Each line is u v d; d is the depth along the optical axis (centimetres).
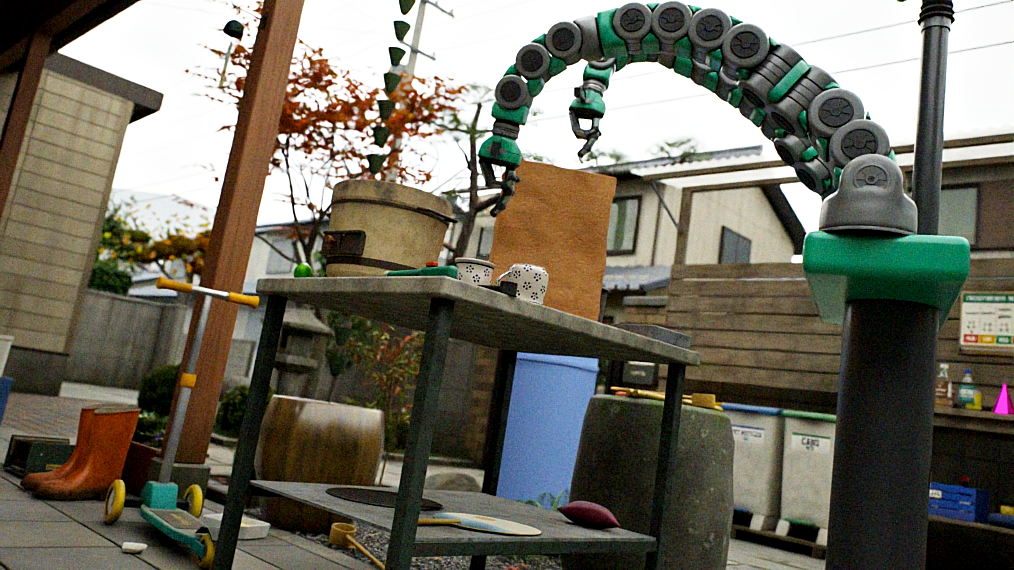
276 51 277.6
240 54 641.2
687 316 538.3
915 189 163.2
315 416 257.2
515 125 168.7
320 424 256.4
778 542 443.7
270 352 181.8
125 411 261.1
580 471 231.9
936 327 155.0
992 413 367.2
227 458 436.6
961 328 422.3
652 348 184.8
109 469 258.5
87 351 1087.8
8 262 705.7
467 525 157.7
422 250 179.0
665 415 196.3
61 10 483.3
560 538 165.2
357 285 157.8
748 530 421.3
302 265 183.8
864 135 144.3
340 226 178.3
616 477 220.8
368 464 264.6
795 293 490.4
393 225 175.3
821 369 468.4
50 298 728.7
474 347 702.4
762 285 506.6
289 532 252.3
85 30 599.5
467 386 697.3
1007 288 413.0
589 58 165.8
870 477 148.6
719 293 526.0
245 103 275.6
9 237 706.9
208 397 257.7
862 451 150.6
